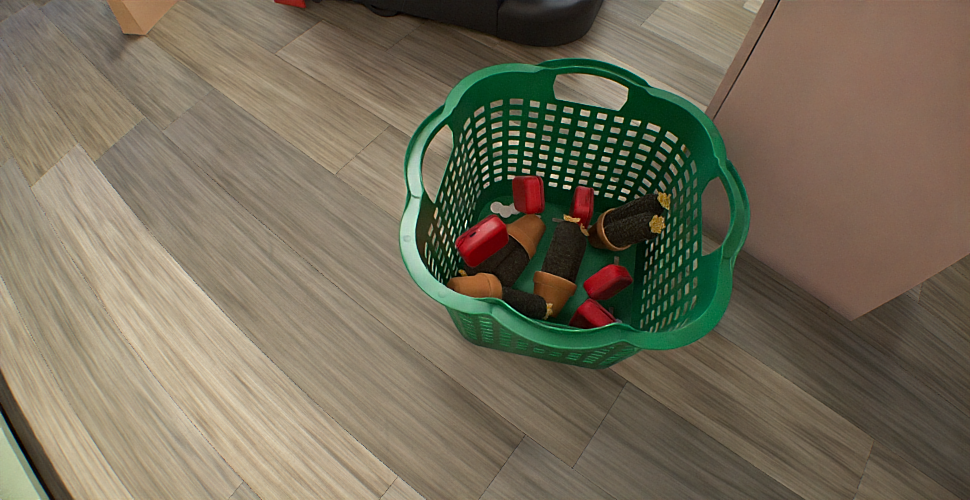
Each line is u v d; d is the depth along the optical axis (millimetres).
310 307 814
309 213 905
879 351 796
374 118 1026
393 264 859
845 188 639
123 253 850
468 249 732
